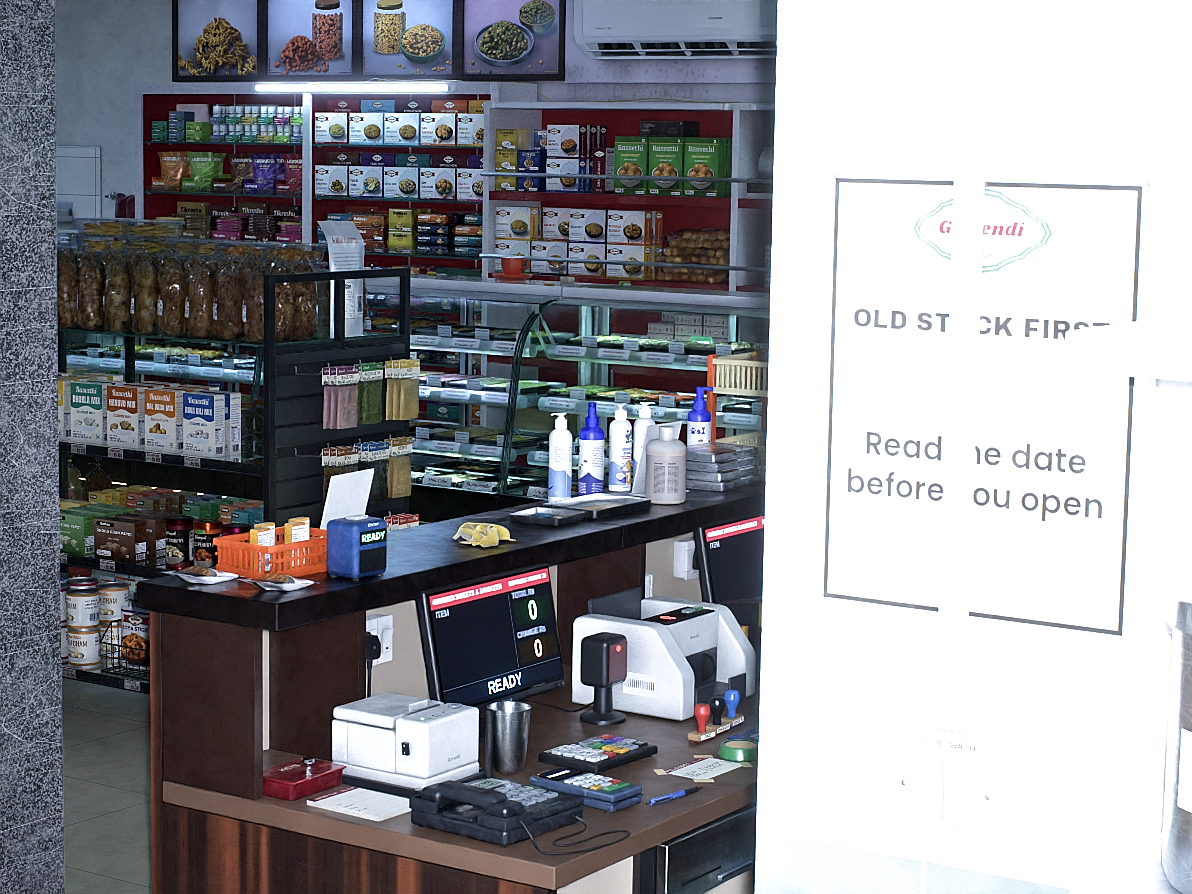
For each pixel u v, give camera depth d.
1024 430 1.768
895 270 1.814
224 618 3.717
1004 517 1.783
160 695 3.811
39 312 2.510
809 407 1.870
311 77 11.642
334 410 7.019
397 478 7.295
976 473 1.793
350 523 3.848
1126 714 1.748
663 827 3.653
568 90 10.851
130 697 7.738
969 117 1.760
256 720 3.712
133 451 7.185
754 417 8.407
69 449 7.336
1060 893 1.790
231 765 3.744
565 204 10.904
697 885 3.742
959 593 1.801
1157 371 1.398
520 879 3.444
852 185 1.827
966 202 1.768
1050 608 1.770
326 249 11.391
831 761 1.889
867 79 1.815
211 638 3.742
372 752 3.808
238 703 3.723
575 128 10.393
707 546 4.697
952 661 1.810
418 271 11.092
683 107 10.007
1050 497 1.761
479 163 10.935
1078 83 1.722
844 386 1.847
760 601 4.544
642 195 10.195
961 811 1.816
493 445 9.008
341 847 3.628
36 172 2.490
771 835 1.926
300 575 3.888
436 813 3.563
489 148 10.613
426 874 3.541
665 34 10.253
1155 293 1.702
